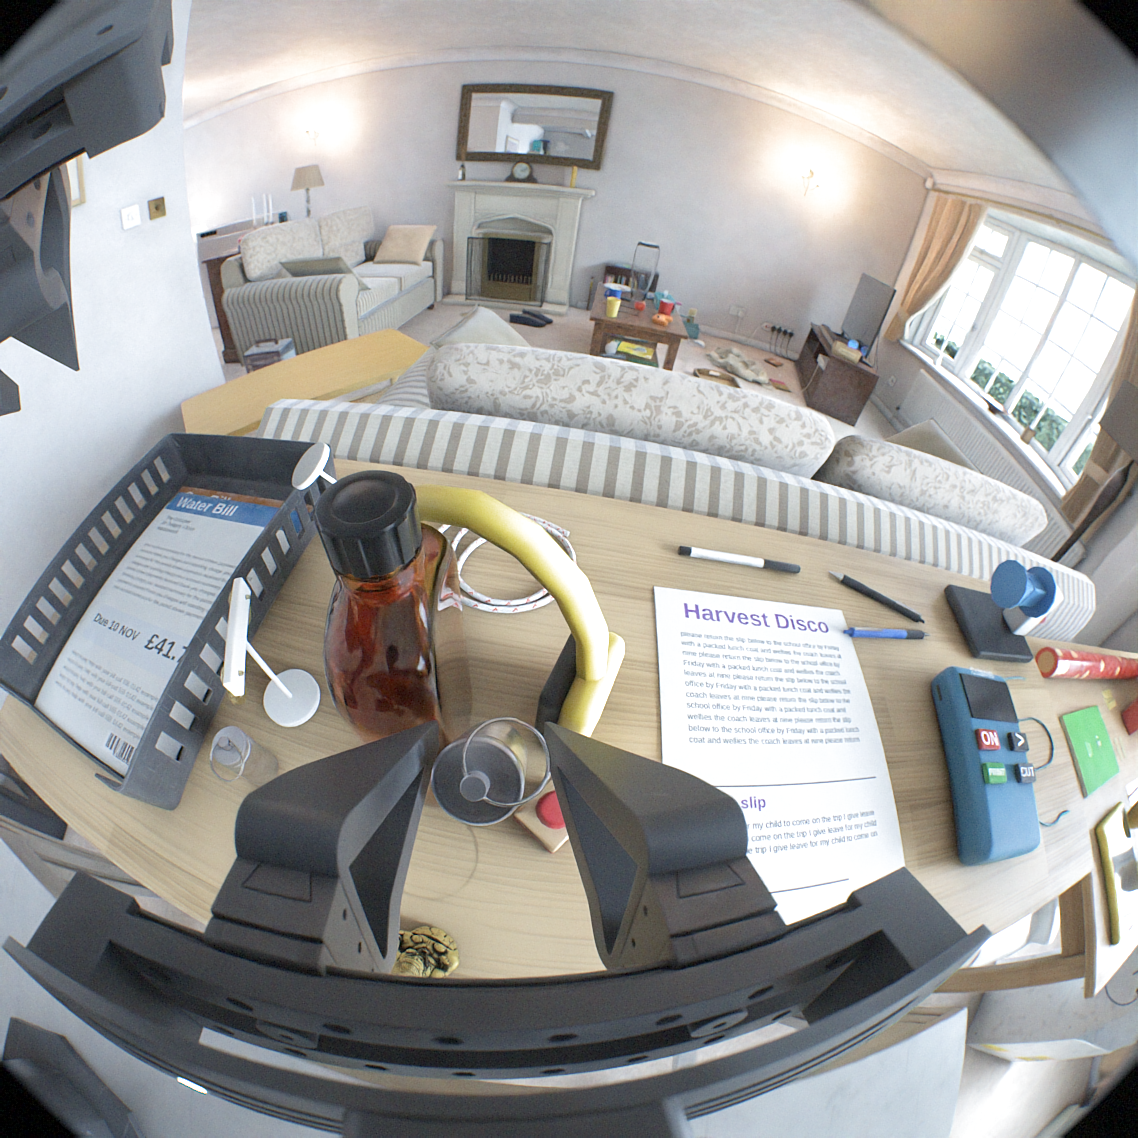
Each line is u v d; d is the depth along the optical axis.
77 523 0.926
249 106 1.881
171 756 0.213
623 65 1.910
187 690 0.215
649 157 2.510
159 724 0.186
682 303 3.438
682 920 0.050
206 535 0.351
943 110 0.926
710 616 0.375
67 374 0.739
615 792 0.076
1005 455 1.788
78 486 0.907
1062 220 0.886
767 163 2.365
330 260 1.742
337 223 2.205
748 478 0.546
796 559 0.445
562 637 0.344
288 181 2.591
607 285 2.709
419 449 0.529
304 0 0.641
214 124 1.912
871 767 0.286
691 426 0.601
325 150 2.417
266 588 0.307
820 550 0.462
